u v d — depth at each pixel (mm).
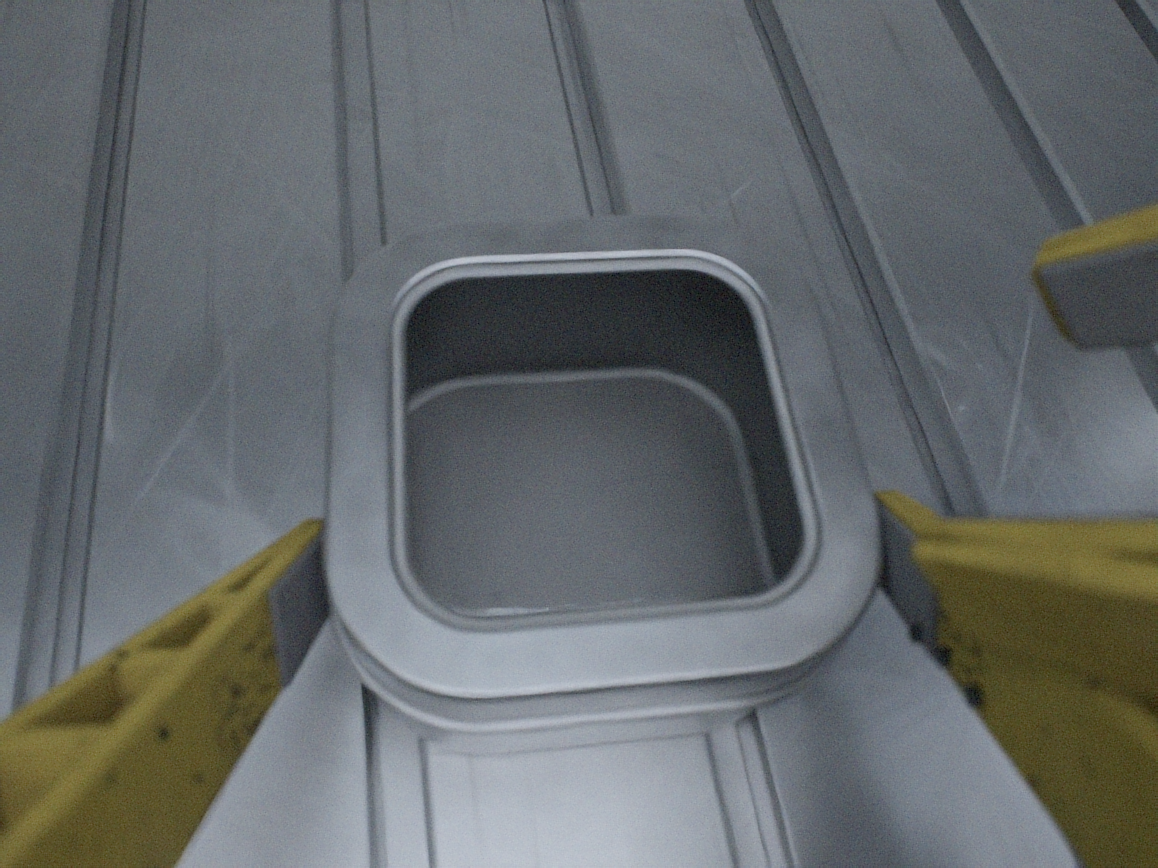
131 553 171
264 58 240
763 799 163
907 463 193
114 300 199
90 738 80
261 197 216
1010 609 74
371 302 142
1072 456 197
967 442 197
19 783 80
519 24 254
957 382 205
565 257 149
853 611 123
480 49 248
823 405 139
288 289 204
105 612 165
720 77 249
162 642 102
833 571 125
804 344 144
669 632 120
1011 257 225
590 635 119
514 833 152
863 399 201
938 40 264
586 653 117
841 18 266
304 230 212
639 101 242
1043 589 69
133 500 176
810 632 121
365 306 141
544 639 118
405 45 246
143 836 81
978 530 75
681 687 118
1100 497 193
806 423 137
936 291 217
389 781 166
